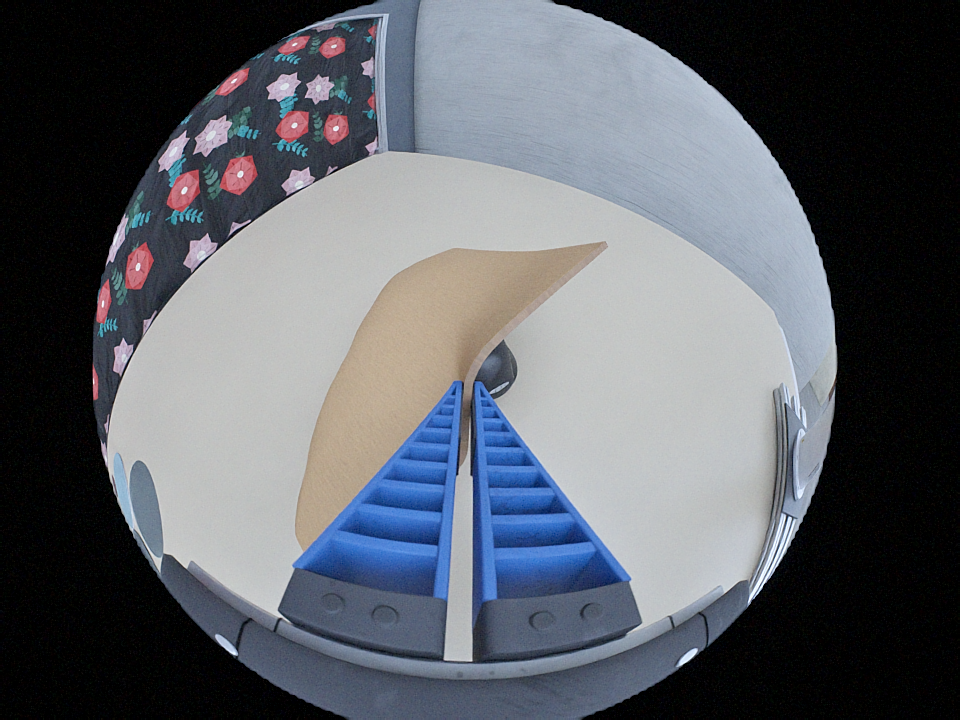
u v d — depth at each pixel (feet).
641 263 1.269
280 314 0.958
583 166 2.230
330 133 1.631
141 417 0.624
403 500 0.232
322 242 1.229
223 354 0.844
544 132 2.132
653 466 0.695
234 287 1.057
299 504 0.507
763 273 1.630
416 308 0.721
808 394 3.637
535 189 1.674
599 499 0.650
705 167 1.414
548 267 0.545
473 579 0.198
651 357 0.920
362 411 0.576
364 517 0.197
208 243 1.203
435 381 0.583
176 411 0.686
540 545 0.206
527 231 1.320
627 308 1.055
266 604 0.413
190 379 0.770
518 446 0.309
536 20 0.867
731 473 0.653
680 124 1.238
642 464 0.701
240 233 1.372
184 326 0.920
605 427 0.767
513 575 0.171
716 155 1.207
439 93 2.166
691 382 0.866
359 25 0.707
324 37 0.629
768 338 1.091
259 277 1.090
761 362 0.962
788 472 0.484
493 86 1.896
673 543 0.554
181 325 0.923
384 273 1.089
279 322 0.936
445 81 2.004
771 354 1.011
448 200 1.484
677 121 1.233
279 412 0.742
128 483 0.395
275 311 0.967
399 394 0.586
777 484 0.556
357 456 0.520
